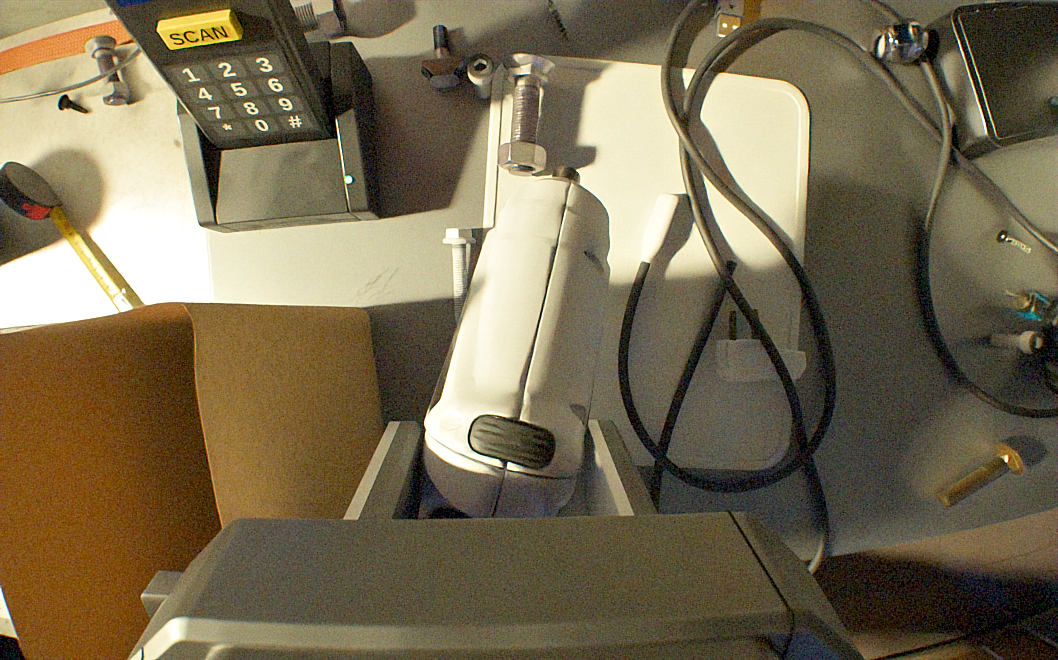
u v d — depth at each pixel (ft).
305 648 0.228
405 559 0.272
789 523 1.003
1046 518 4.173
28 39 1.377
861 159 0.993
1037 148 1.012
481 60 0.853
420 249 0.961
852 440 1.005
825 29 0.966
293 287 0.952
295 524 0.292
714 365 0.984
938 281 1.006
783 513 1.002
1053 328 0.966
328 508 0.630
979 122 0.921
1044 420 1.026
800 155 0.982
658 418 0.982
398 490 0.398
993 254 1.011
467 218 0.963
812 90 0.986
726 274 0.947
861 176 0.994
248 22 0.631
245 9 0.613
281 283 0.951
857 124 0.991
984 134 0.919
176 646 0.227
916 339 1.007
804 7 0.982
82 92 1.392
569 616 0.241
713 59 0.946
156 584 0.293
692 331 0.981
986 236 1.009
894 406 1.008
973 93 0.914
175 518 0.692
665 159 0.971
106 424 0.589
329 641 0.229
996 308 1.014
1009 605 4.178
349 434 0.751
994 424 1.020
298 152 0.850
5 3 1.403
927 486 1.015
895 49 0.930
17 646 3.795
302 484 0.566
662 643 0.237
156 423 0.685
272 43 0.667
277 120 0.799
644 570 0.268
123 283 1.412
